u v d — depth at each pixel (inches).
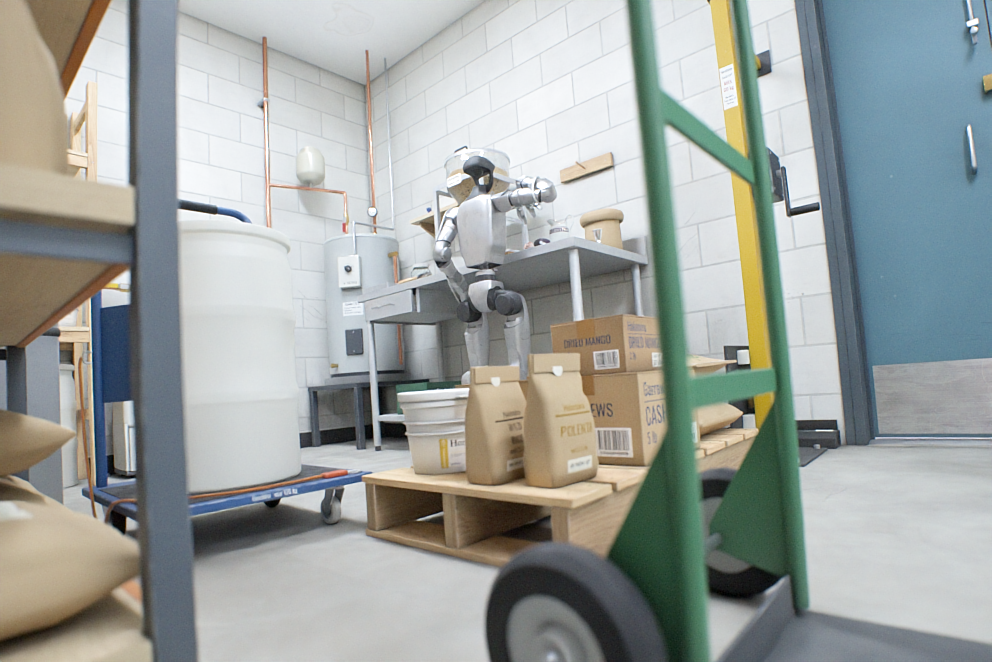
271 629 31.12
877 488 53.53
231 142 134.36
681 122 21.56
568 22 116.08
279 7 129.24
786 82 87.22
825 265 83.87
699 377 20.41
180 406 21.17
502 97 128.98
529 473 40.45
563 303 117.60
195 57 129.13
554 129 118.85
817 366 84.75
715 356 95.74
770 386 27.24
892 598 28.95
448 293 118.54
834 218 82.52
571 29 115.58
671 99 21.03
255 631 30.94
